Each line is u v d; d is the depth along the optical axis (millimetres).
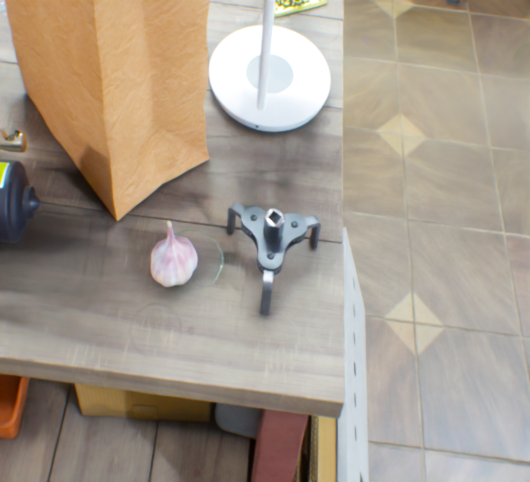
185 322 798
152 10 735
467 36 2393
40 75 876
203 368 768
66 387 1353
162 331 789
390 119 2136
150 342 780
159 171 894
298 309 820
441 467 1539
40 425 1307
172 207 888
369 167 2019
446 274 1830
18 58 915
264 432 892
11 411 1314
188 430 1325
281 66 1026
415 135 2107
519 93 2252
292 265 854
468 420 1607
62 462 1273
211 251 856
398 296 1780
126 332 785
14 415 1234
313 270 852
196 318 802
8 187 771
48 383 1355
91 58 716
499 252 1886
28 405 1327
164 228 869
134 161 853
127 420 1327
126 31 712
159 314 801
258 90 952
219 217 885
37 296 801
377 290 1785
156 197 895
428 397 1631
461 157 2071
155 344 779
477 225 1931
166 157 889
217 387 761
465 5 2492
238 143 959
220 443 1316
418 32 2384
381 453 1546
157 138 866
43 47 829
